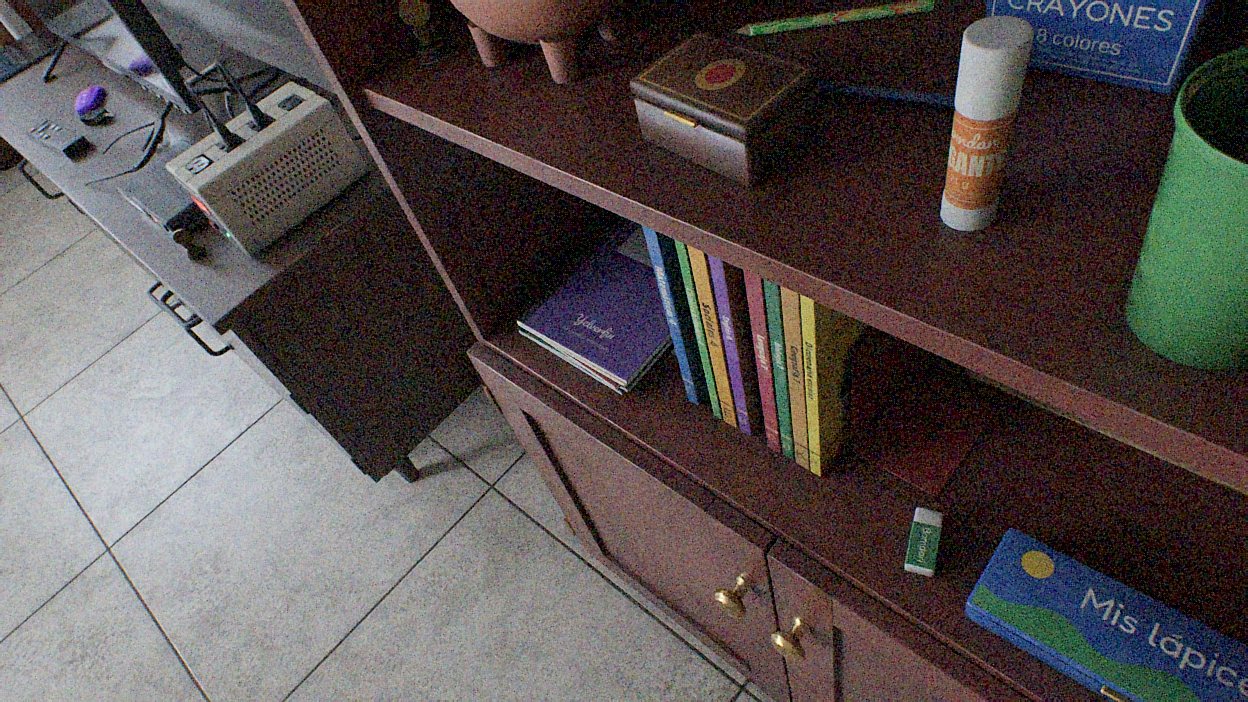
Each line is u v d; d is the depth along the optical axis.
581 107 0.507
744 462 0.661
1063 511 0.575
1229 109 0.273
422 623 1.290
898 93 0.432
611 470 0.764
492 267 0.783
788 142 0.420
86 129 1.439
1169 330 0.295
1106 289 0.331
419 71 0.586
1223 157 0.233
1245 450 0.277
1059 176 0.376
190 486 1.594
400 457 1.375
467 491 1.431
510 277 0.808
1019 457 0.608
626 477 0.744
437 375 1.355
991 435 0.625
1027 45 0.297
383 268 1.173
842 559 0.591
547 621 1.243
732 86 0.414
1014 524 0.578
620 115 0.491
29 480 1.713
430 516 1.416
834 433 0.611
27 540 1.605
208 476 1.600
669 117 0.423
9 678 1.407
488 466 1.455
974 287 0.347
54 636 1.442
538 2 0.476
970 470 0.611
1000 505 0.589
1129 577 0.538
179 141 1.327
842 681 0.762
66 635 1.437
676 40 0.531
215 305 1.022
